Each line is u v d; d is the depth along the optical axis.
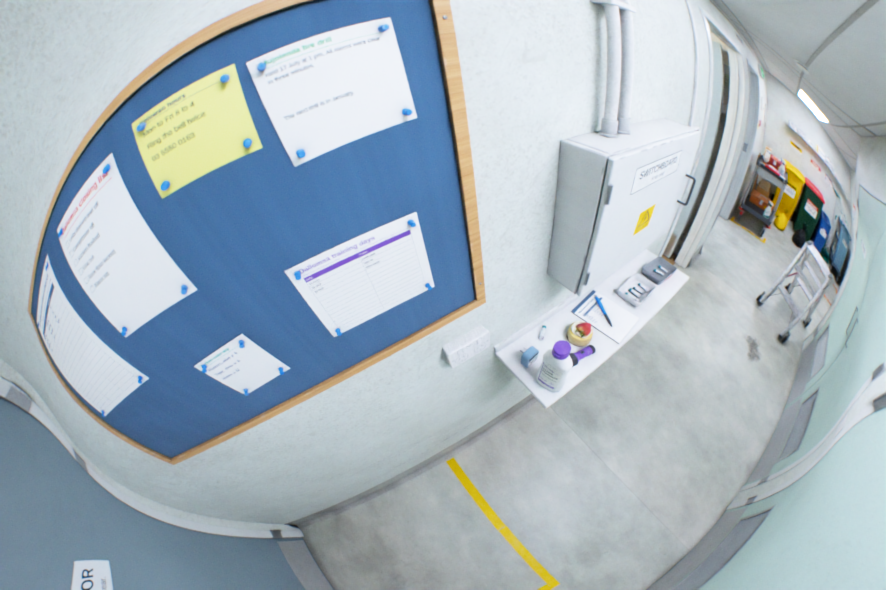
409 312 0.519
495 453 1.427
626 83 0.387
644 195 0.519
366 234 0.371
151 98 0.125
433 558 1.051
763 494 0.538
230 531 0.699
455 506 1.249
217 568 0.410
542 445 1.416
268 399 0.460
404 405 0.778
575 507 1.146
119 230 0.177
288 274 0.342
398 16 0.206
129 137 0.133
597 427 1.425
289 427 0.565
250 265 0.306
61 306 0.123
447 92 0.293
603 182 0.432
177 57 0.111
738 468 0.967
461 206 0.427
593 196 0.462
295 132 0.243
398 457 1.085
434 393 0.827
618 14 0.263
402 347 0.562
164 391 0.315
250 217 0.273
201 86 0.156
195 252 0.254
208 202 0.234
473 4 0.231
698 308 1.818
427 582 0.947
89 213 0.133
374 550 1.093
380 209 0.359
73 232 0.118
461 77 0.284
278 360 0.418
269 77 0.191
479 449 1.455
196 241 0.249
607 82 0.380
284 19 0.155
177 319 0.280
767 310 1.634
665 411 1.388
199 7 0.073
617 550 0.910
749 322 1.619
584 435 1.410
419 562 1.038
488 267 0.576
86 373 0.187
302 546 1.048
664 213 0.657
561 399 1.582
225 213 0.253
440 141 0.338
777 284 1.466
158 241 0.218
